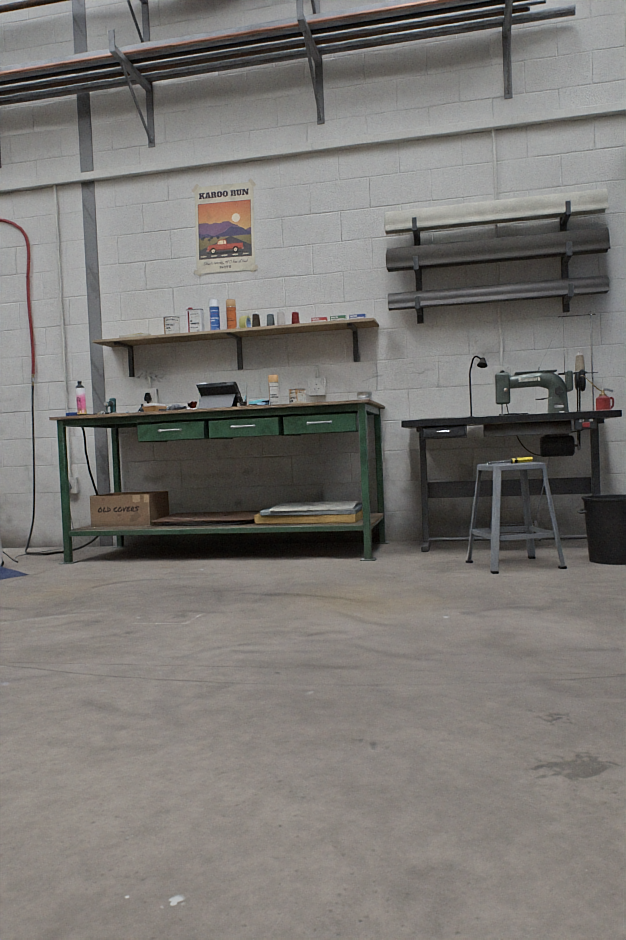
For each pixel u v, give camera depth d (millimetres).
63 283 5335
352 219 4887
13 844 1242
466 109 4711
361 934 975
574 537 4289
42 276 5367
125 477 5293
